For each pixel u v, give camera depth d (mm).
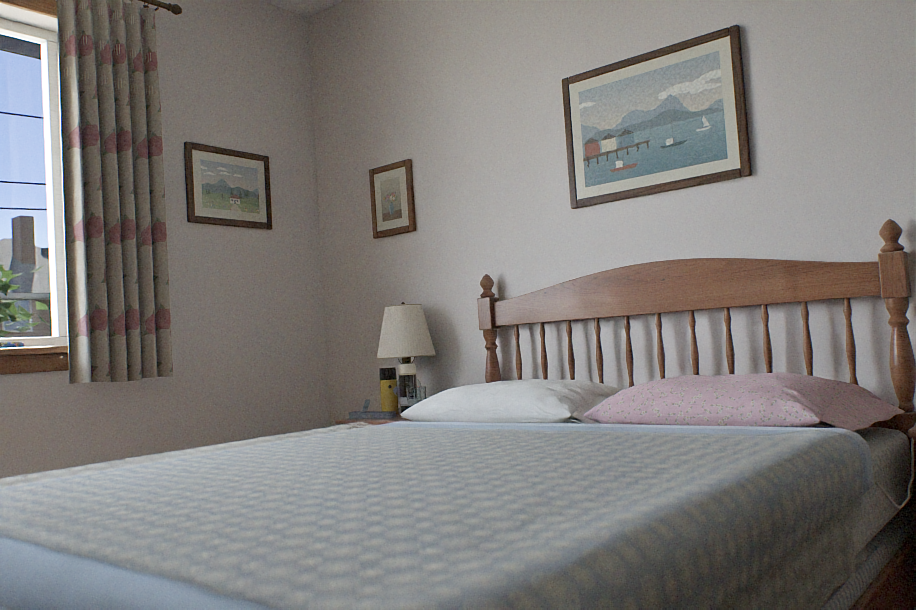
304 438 2060
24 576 945
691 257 2452
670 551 875
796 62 2249
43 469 2577
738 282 2296
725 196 2382
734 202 2365
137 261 2819
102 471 1657
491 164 2951
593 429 1897
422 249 3178
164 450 2911
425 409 2419
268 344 3312
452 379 3080
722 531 938
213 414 3082
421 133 3178
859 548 1443
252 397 3229
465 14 3028
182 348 3001
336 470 1495
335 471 1483
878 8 2113
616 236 2618
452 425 2220
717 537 921
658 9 2518
